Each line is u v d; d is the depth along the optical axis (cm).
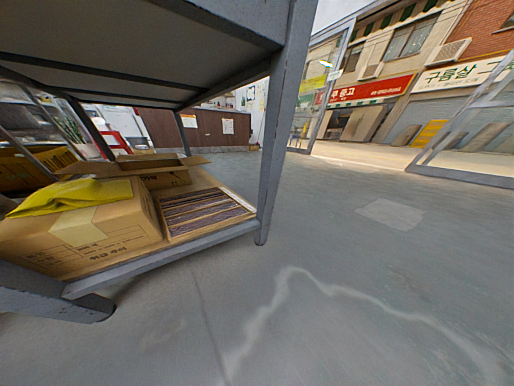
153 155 81.6
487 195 114.0
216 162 195.2
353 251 55.1
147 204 37.3
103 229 25.9
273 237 60.9
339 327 33.3
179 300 37.5
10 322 32.2
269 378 26.1
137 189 37.1
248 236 60.9
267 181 34.0
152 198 56.5
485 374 27.4
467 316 36.2
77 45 22.3
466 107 132.5
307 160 231.4
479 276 46.8
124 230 28.2
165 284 41.2
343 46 186.4
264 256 51.5
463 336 32.5
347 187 120.7
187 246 35.4
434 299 39.7
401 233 66.1
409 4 182.8
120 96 56.4
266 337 31.3
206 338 30.8
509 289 43.1
